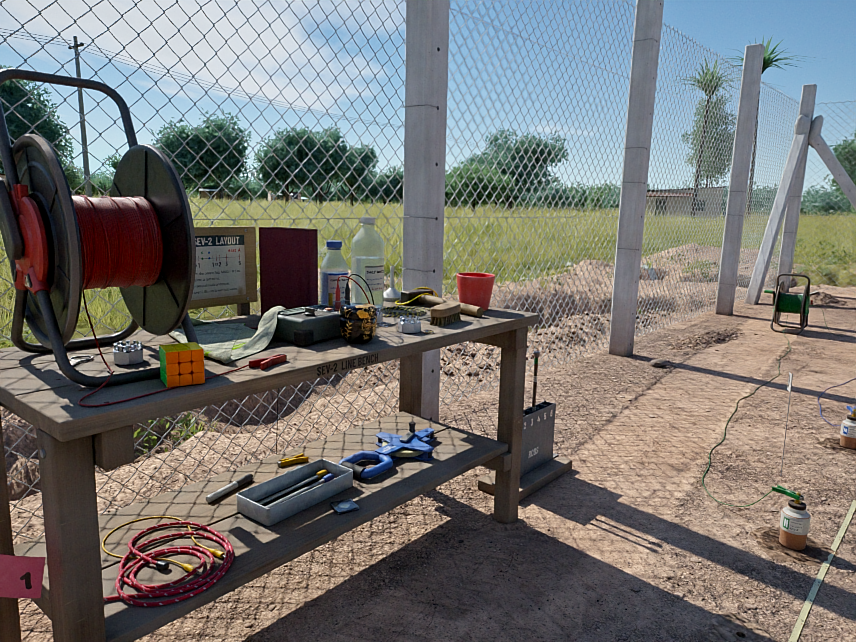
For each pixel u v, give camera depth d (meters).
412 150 2.315
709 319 5.304
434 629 1.389
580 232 14.594
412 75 2.270
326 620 1.410
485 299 1.728
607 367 3.664
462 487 2.074
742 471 2.267
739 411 2.933
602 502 1.998
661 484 2.140
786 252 7.108
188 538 1.258
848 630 1.434
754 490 2.118
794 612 1.489
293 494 1.419
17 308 1.076
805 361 3.936
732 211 5.414
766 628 1.426
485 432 2.577
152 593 1.074
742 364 3.817
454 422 2.685
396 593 1.511
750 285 6.309
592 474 2.203
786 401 3.107
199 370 0.998
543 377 3.412
